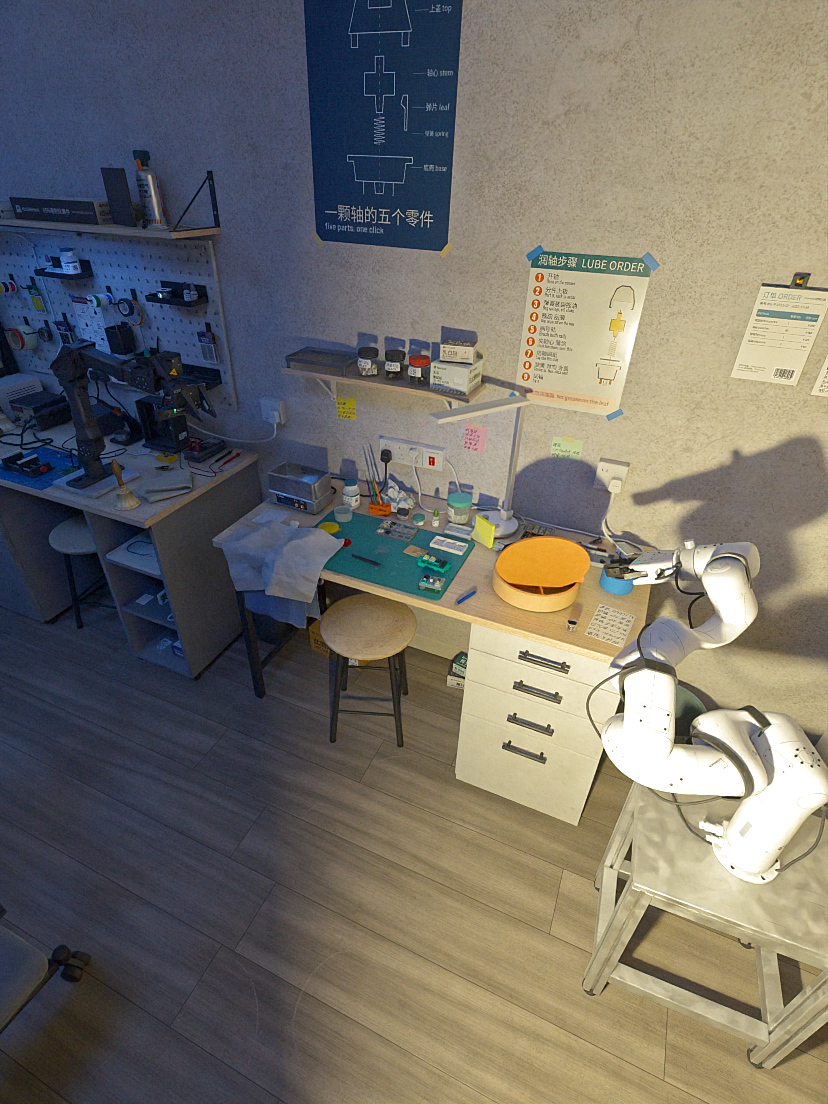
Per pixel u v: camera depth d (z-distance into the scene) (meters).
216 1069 1.282
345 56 1.432
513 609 1.491
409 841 1.727
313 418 2.042
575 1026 1.362
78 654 2.346
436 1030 1.349
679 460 1.604
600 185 1.356
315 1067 1.289
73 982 1.411
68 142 1.875
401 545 1.726
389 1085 1.267
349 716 2.114
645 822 1.221
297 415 2.064
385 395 1.877
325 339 1.861
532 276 1.514
